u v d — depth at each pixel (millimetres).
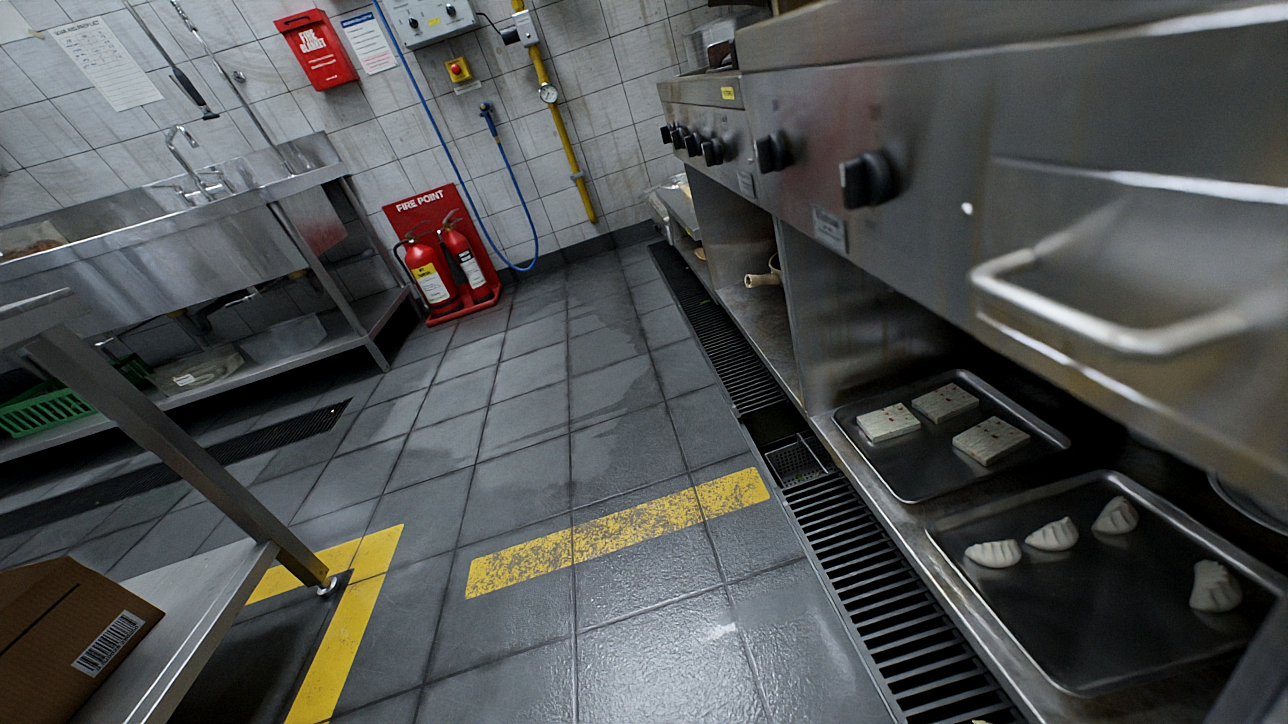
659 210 2157
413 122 2314
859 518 914
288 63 2139
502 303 2518
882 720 654
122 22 2011
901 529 665
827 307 792
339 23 2100
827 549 879
